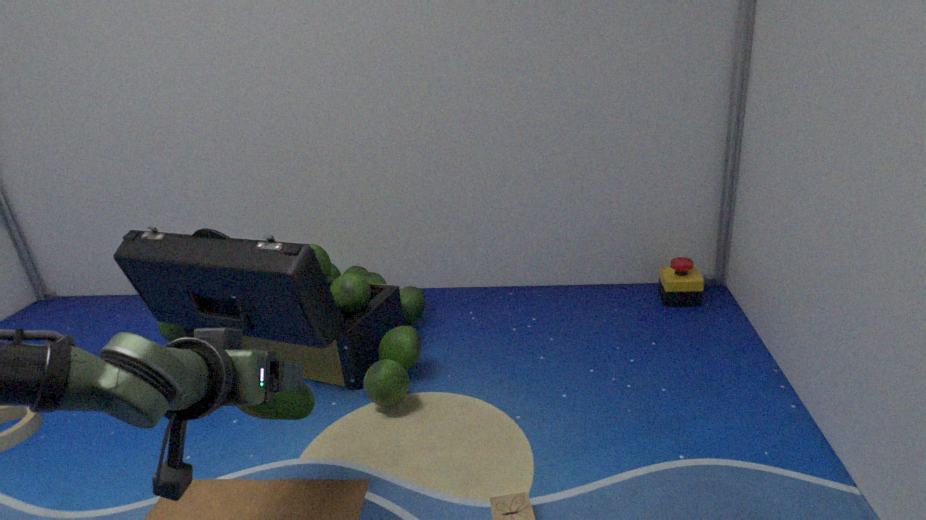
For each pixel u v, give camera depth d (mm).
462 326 1070
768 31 877
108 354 397
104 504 728
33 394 361
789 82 806
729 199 1063
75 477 779
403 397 827
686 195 1085
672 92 1014
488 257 1189
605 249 1150
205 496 717
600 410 815
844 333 672
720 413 787
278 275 755
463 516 662
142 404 389
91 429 876
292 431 830
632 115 1039
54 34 1110
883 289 590
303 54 1067
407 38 1033
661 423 779
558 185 1108
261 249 789
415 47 1037
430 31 1023
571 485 692
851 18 637
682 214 1101
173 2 1058
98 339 1147
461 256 1195
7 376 351
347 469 749
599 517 645
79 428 880
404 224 1182
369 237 1204
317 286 789
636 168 1076
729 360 899
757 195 944
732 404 803
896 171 562
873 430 616
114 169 1213
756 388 830
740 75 972
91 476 779
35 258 1332
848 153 652
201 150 1171
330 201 1181
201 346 491
